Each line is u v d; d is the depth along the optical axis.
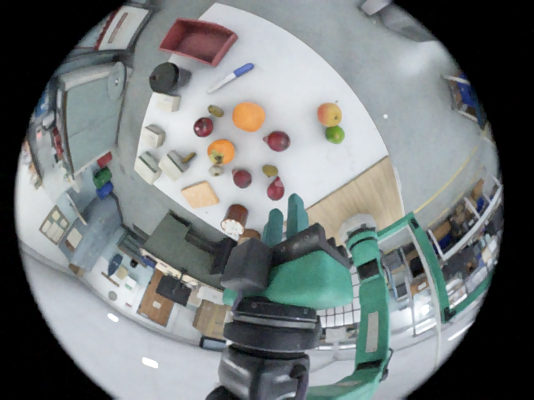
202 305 2.911
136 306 2.022
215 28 0.131
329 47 0.464
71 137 0.340
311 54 0.184
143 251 1.291
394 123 0.692
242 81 0.258
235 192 0.497
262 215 0.553
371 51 0.353
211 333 2.044
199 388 0.480
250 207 0.534
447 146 0.476
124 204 2.111
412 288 1.296
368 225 0.430
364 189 0.389
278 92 0.269
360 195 0.407
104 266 1.908
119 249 2.488
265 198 0.495
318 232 0.079
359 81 0.586
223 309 2.588
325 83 0.230
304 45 0.169
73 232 0.927
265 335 0.052
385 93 0.561
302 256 0.077
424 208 1.103
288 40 0.166
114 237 2.512
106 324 0.685
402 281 3.219
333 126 0.269
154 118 0.331
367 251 0.374
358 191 0.399
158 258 1.367
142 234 2.842
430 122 0.479
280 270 0.083
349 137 0.307
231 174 0.450
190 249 1.765
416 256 1.565
